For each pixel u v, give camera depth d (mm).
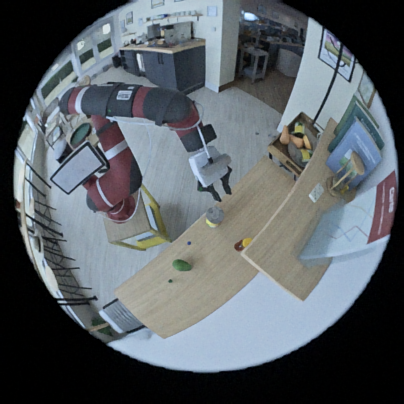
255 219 791
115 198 579
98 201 542
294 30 3073
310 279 226
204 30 1501
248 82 2630
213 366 110
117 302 672
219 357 155
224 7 940
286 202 306
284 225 285
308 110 1459
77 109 310
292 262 250
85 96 288
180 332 497
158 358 201
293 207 301
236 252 720
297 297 211
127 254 1360
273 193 852
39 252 627
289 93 2569
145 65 2220
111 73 3240
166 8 1244
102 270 1241
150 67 2170
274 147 851
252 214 803
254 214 802
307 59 959
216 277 665
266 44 2362
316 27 449
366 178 269
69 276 1036
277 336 144
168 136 1987
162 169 1780
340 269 177
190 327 517
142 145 1932
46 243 1006
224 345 218
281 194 848
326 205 299
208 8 1033
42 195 1498
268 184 875
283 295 307
